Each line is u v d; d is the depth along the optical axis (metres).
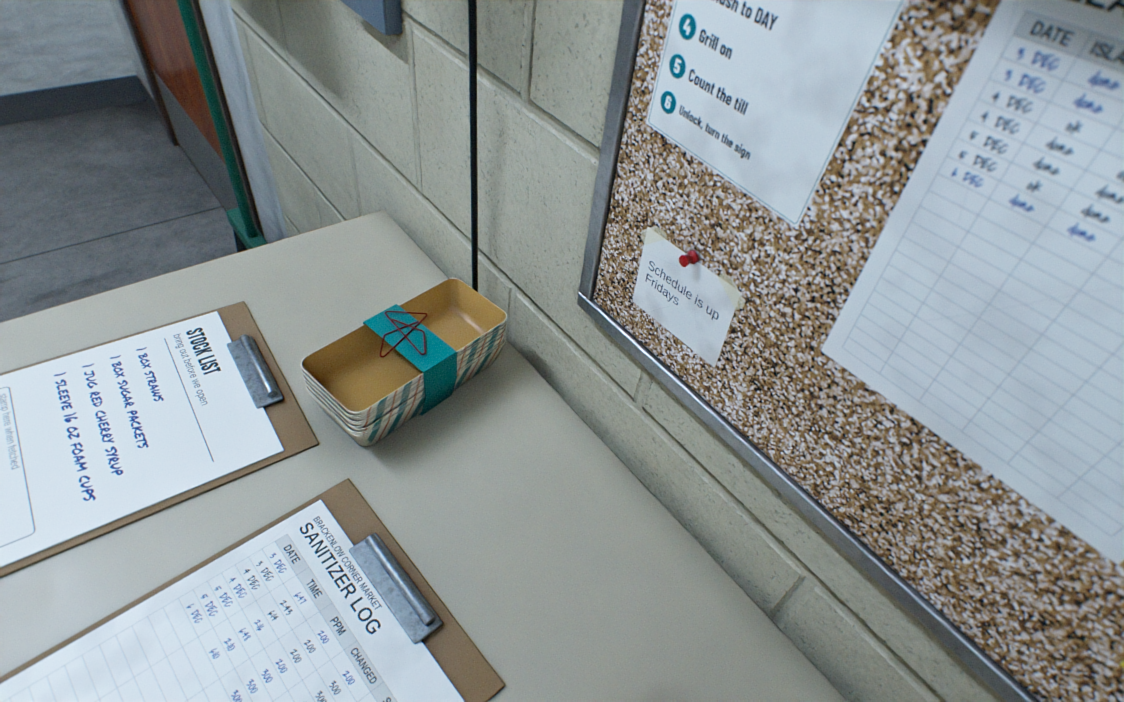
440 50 0.629
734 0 0.343
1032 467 0.315
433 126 0.702
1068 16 0.239
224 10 1.164
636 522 0.587
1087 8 0.234
